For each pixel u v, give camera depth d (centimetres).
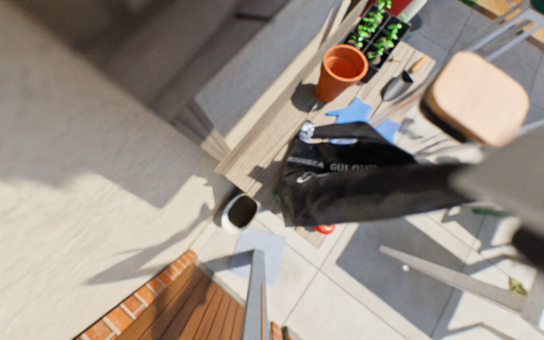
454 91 12.5
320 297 105.9
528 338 99.6
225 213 88.1
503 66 147.6
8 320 19.7
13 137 10.8
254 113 49.2
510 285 106.5
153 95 10.1
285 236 114.1
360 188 15.9
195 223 78.9
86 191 18.5
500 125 11.9
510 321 102.0
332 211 18.0
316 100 47.2
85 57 7.1
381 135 17.3
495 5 166.0
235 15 11.3
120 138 18.0
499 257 111.0
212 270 109.2
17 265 16.6
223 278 108.2
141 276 59.2
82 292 31.4
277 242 111.9
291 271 109.3
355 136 18.2
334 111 45.3
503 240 113.5
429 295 106.0
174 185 36.0
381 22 50.0
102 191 20.4
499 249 112.2
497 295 54.6
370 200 14.7
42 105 11.1
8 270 16.0
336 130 20.0
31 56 9.3
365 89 48.1
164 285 72.7
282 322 102.8
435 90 12.6
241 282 107.7
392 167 14.5
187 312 68.9
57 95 11.4
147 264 56.1
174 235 61.4
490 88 12.7
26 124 11.0
